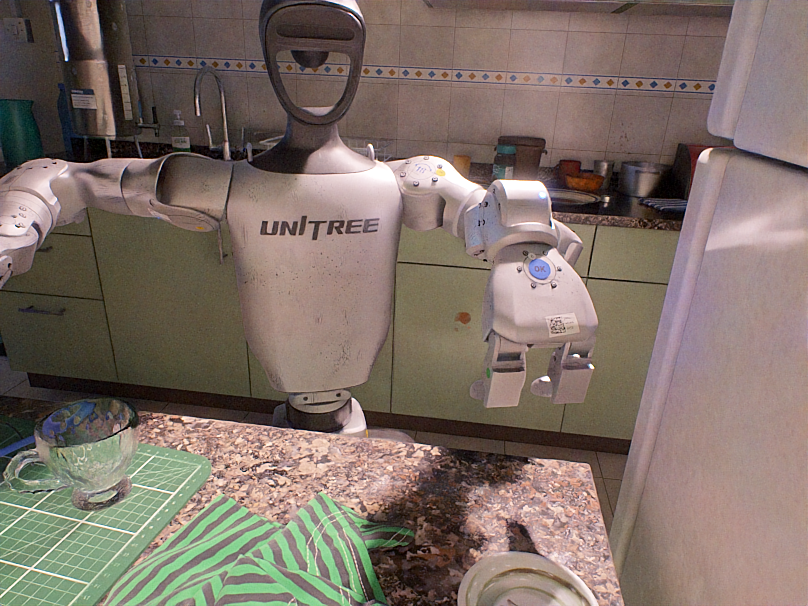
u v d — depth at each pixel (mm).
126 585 388
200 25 2160
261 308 681
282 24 573
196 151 2348
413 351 1932
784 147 328
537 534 474
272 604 361
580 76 2051
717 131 432
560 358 442
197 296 1963
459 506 501
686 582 407
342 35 598
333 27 586
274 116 2254
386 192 678
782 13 345
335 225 655
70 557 427
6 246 545
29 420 593
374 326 732
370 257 681
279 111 2244
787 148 325
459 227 685
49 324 2093
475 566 411
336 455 561
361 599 399
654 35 1972
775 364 316
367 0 2050
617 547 586
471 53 2071
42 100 2367
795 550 282
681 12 1856
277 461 548
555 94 2086
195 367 2078
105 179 654
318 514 459
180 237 1886
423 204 697
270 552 410
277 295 672
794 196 313
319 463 548
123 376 2139
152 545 446
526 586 413
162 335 2044
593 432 1958
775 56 349
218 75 2126
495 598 403
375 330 736
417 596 413
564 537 473
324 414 783
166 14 2161
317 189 647
